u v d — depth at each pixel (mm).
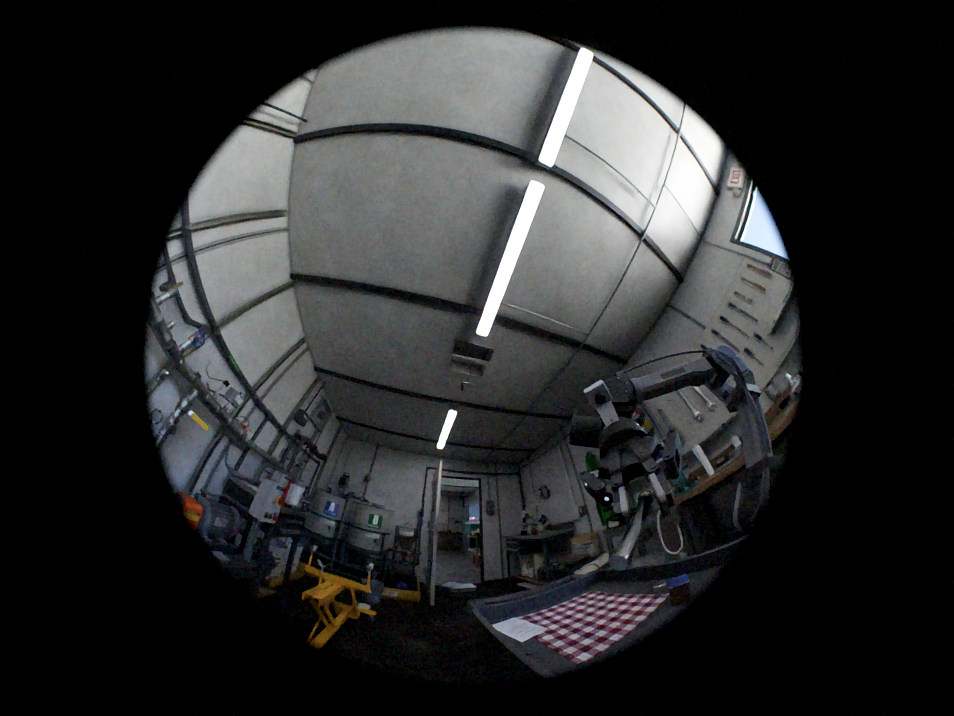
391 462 2916
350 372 1842
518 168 758
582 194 820
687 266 971
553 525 1830
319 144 470
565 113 409
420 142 630
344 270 1141
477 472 3225
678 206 652
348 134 489
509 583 1493
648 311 1352
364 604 585
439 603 914
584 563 966
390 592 891
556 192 839
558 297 1335
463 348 1837
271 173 393
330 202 791
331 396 2154
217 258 332
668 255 962
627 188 712
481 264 1188
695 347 928
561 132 509
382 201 863
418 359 1729
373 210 894
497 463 3552
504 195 882
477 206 933
